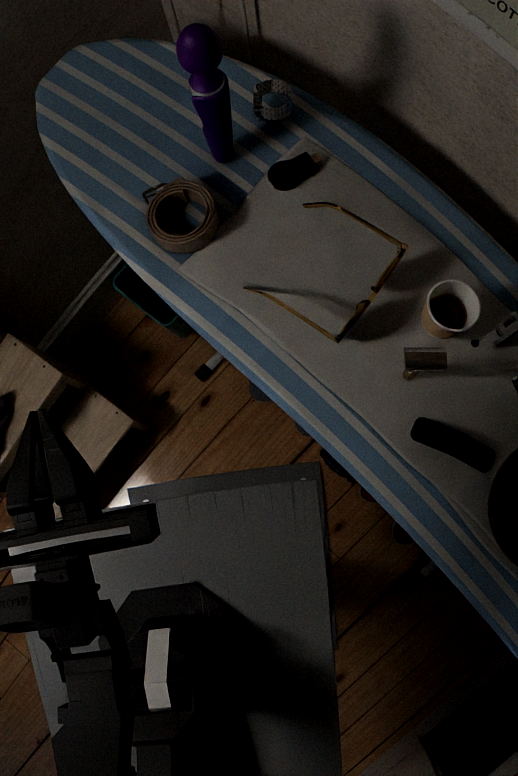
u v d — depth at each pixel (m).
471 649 1.592
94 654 0.446
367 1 0.347
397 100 0.479
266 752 0.807
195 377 1.391
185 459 1.479
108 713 0.457
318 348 0.598
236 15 0.478
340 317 0.581
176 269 0.577
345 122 0.481
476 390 0.594
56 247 0.945
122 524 0.397
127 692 0.485
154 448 1.475
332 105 0.569
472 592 0.690
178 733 0.620
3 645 1.741
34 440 0.386
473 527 0.658
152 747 0.626
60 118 0.501
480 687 1.542
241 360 0.615
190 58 0.322
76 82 0.478
